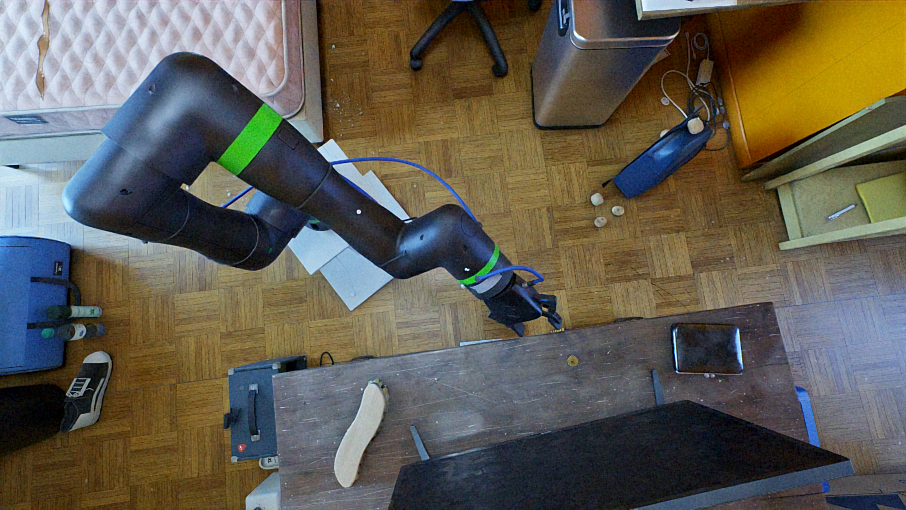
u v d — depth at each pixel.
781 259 1.781
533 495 0.638
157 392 1.701
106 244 1.786
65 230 1.794
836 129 1.391
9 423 1.453
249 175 0.661
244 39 1.351
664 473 0.618
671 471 0.620
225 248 0.841
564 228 1.798
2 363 1.498
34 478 1.656
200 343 1.728
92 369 1.657
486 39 1.791
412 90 1.887
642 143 1.853
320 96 1.702
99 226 0.586
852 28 1.316
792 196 1.713
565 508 0.581
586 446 0.782
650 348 0.983
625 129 1.862
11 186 1.820
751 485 0.548
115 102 1.328
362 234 0.764
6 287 1.534
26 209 1.806
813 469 0.551
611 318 1.745
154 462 1.664
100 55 1.341
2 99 1.318
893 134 1.314
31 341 1.558
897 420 1.691
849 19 1.322
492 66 1.853
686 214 1.807
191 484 1.653
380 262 0.808
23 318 1.547
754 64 1.698
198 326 1.738
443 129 1.861
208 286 1.761
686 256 1.782
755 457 0.609
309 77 1.570
